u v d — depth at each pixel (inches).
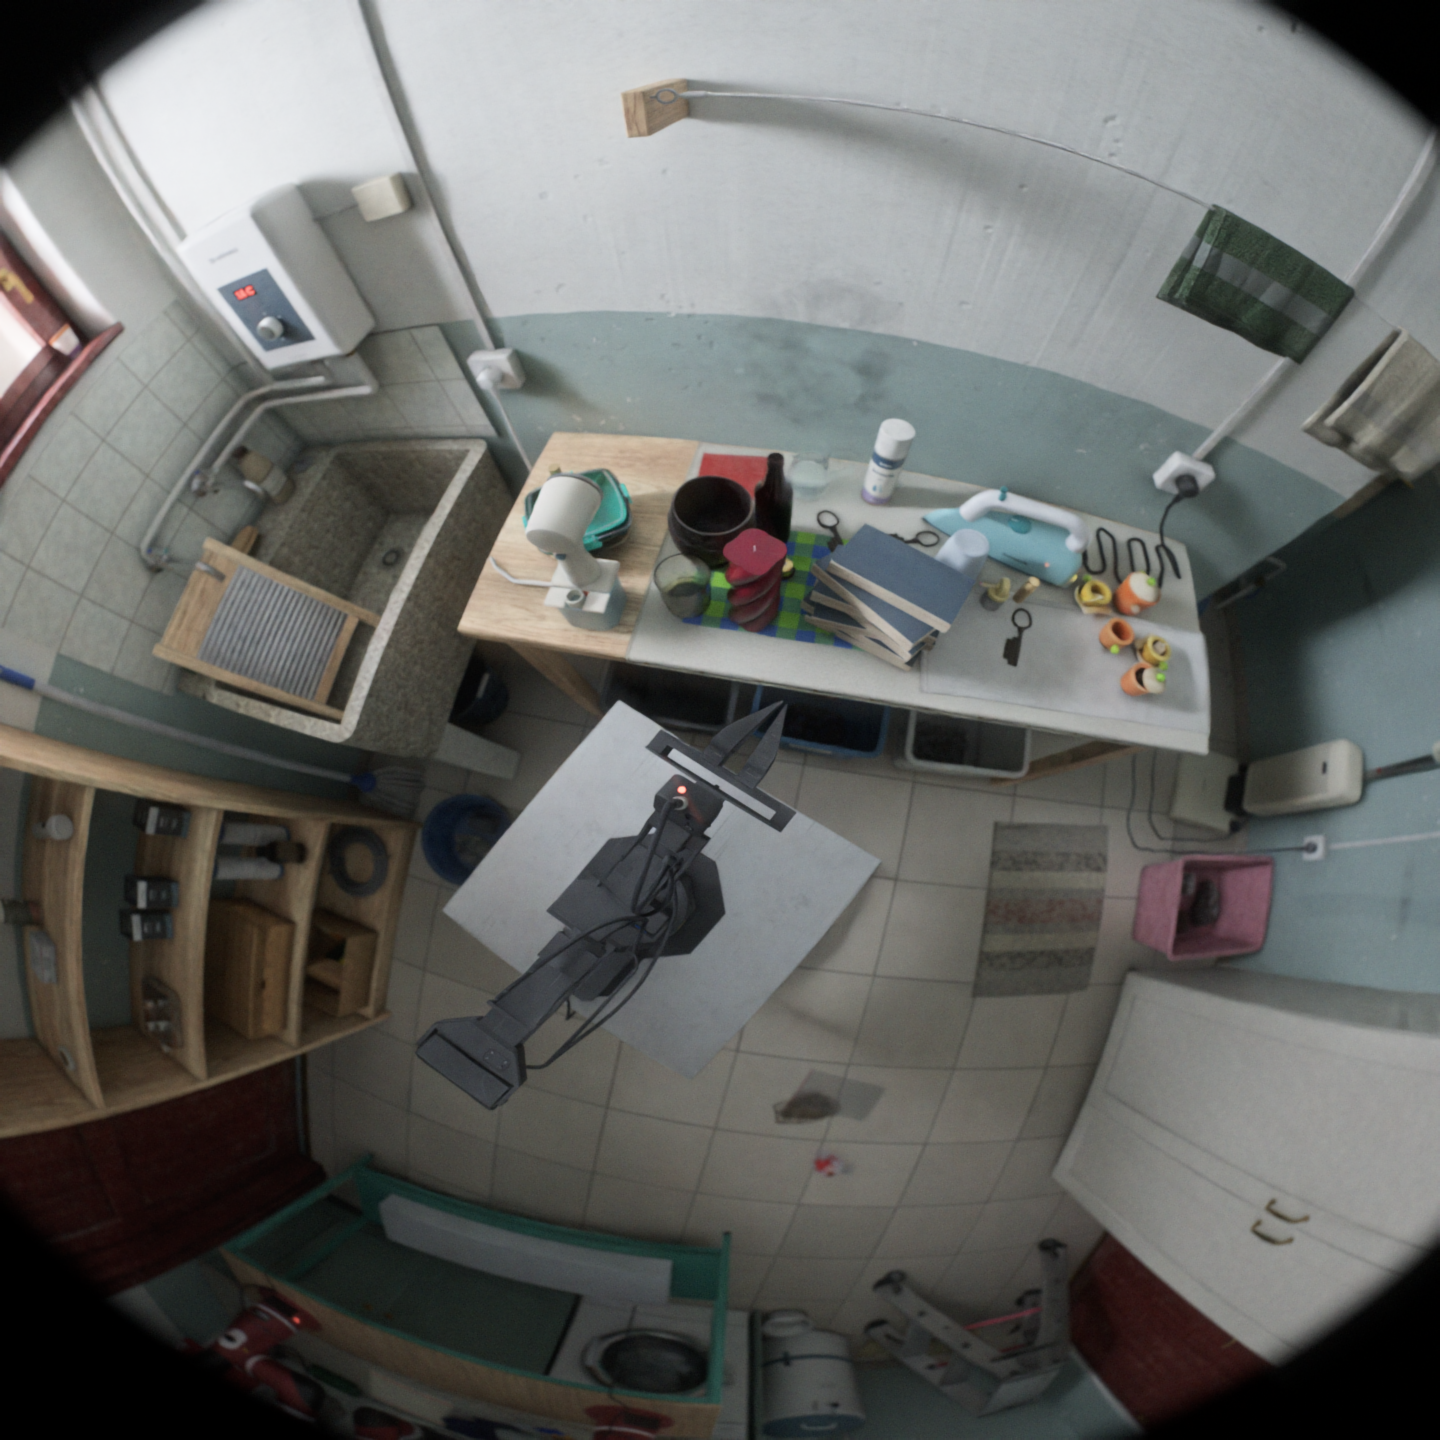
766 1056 54.56
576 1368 19.46
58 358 14.09
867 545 29.23
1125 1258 30.86
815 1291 39.55
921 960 57.98
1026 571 34.52
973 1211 44.28
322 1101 49.39
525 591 35.13
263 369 29.95
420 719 41.75
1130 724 31.60
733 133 14.65
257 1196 29.28
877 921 59.72
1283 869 48.88
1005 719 32.02
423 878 61.53
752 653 33.47
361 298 24.62
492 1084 15.04
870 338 26.85
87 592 23.30
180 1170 21.27
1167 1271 15.71
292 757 51.59
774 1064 54.18
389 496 49.23
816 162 15.87
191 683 34.53
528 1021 16.49
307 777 54.40
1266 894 48.94
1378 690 38.70
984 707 32.18
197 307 22.09
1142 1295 21.04
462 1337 20.16
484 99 11.69
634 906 14.68
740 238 21.23
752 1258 42.79
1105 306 19.67
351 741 33.66
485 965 58.12
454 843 62.89
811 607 32.42
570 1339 25.70
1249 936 49.02
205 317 23.47
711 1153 49.84
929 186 15.99
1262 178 7.64
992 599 32.76
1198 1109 30.28
